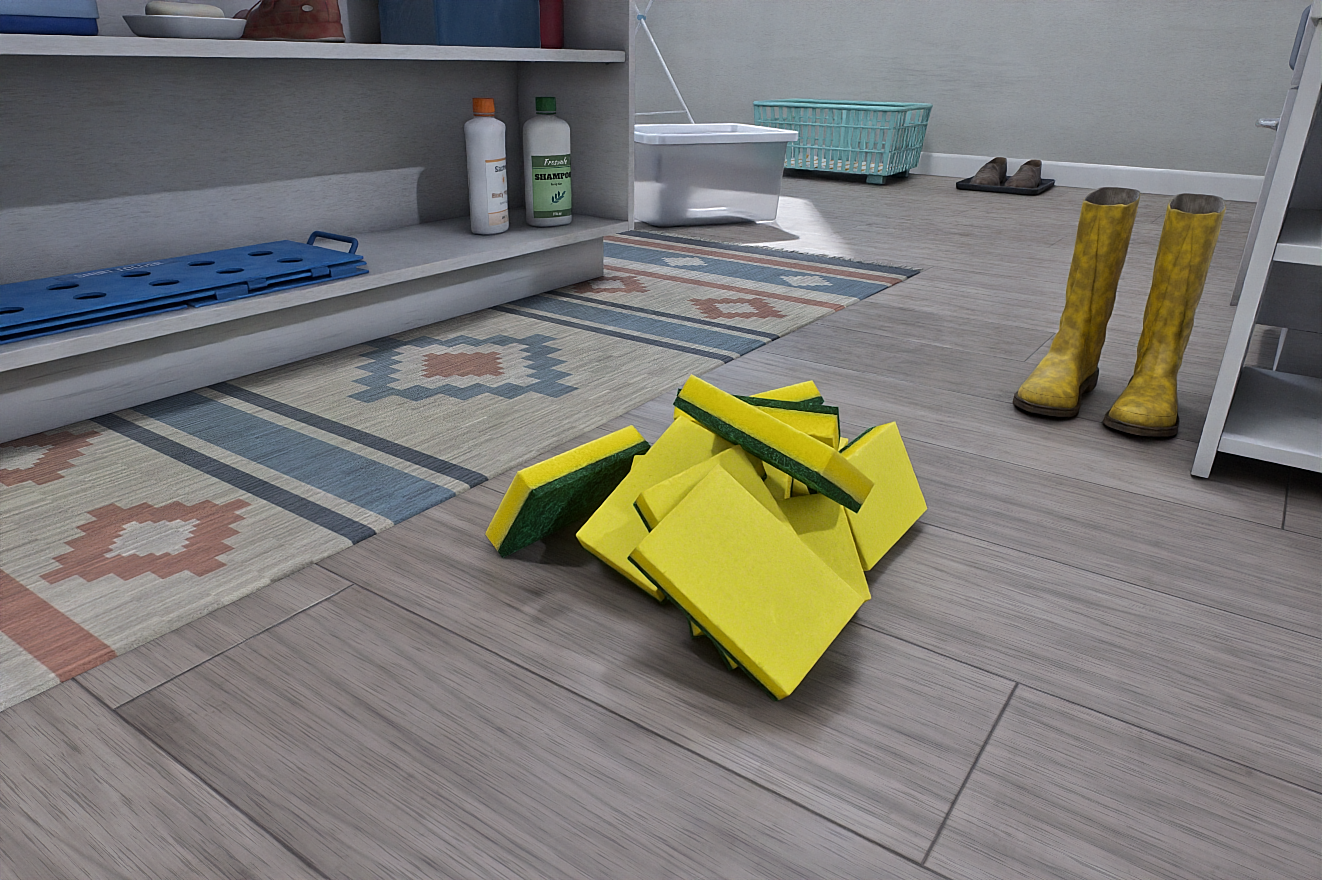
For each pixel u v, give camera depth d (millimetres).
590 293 1639
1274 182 832
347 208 1512
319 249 1302
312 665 638
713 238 2187
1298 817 523
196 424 1034
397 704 601
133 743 563
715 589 602
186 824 505
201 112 1278
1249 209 2786
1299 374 1135
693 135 2204
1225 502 901
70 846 490
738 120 3919
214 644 658
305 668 634
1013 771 553
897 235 2266
